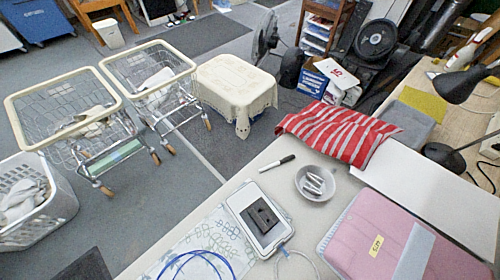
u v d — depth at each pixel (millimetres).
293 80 2284
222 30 3026
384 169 594
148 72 2384
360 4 1839
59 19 2594
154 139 1789
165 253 498
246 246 509
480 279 387
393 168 596
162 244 511
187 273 473
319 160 666
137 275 471
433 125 818
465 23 2448
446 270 395
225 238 519
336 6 1874
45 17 2498
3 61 2487
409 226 444
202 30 3019
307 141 661
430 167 600
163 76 1514
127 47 2716
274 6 3595
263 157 670
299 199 585
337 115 776
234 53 2656
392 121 878
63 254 1247
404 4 1649
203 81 1654
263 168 631
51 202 1151
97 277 1173
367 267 397
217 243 512
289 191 600
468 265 400
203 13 3397
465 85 572
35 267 1204
